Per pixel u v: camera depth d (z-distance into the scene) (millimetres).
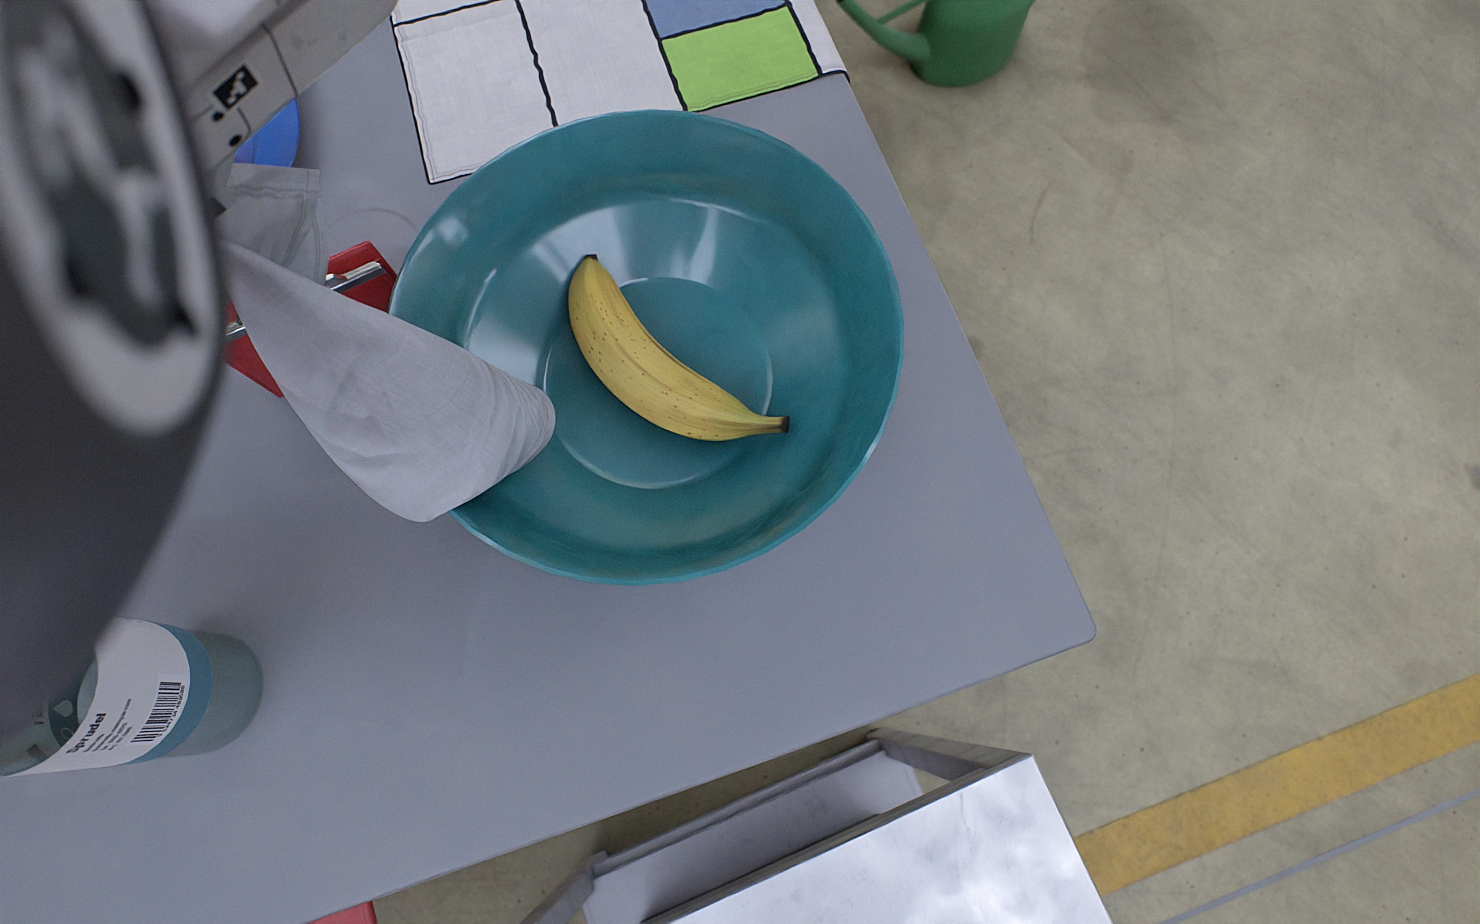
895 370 423
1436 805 1116
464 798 438
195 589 470
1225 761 1132
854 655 463
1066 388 1301
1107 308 1345
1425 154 1448
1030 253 1375
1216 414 1290
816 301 495
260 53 219
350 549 478
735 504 462
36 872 424
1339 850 1098
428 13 599
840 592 474
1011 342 1325
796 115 575
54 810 433
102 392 62
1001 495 492
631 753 446
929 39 1396
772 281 509
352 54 588
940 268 1365
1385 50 1519
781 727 451
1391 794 1120
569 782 441
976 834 516
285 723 448
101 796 436
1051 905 503
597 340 476
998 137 1447
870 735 1085
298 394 353
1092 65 1499
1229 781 1123
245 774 440
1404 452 1274
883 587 475
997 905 503
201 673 398
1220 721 1148
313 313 314
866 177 560
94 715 332
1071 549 1222
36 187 57
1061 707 1153
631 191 508
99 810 433
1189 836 1101
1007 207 1402
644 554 437
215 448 496
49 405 55
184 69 203
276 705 451
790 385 496
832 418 468
